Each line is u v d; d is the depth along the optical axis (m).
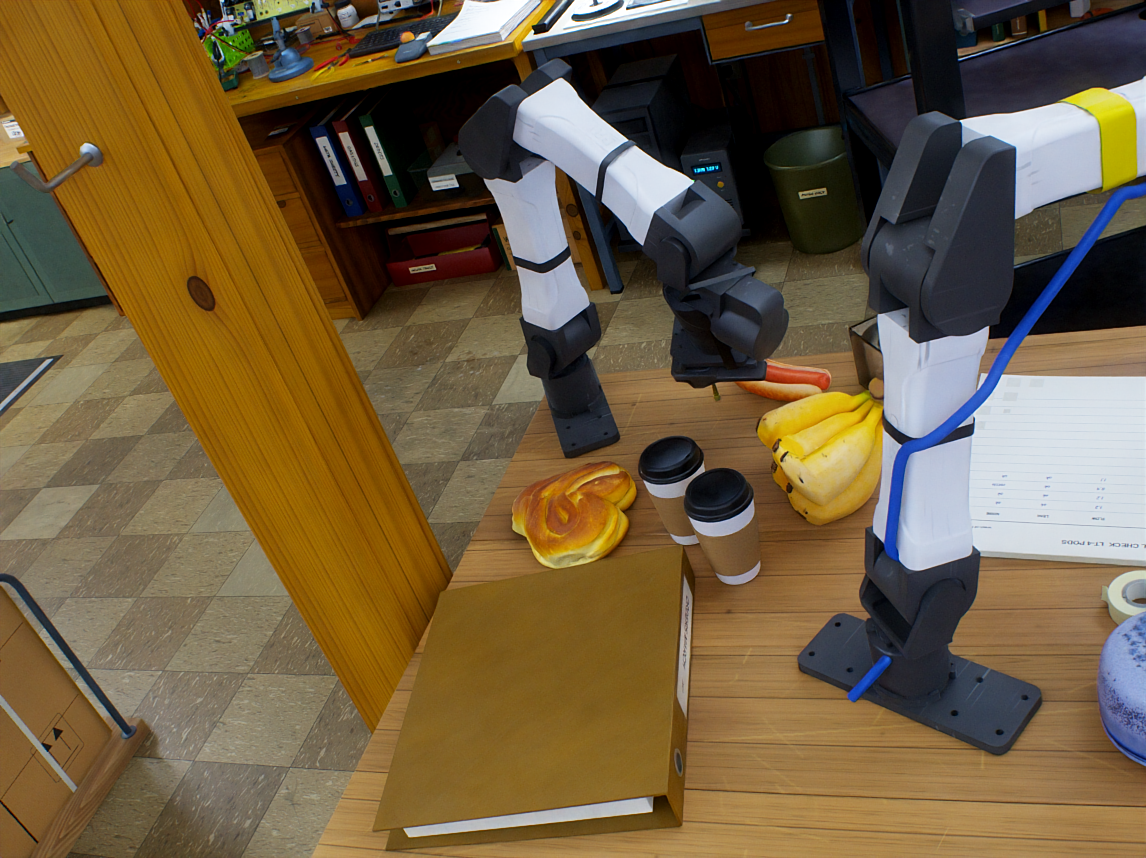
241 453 1.147
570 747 1.000
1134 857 0.811
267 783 2.189
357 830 1.048
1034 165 0.744
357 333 3.621
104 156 0.964
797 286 3.068
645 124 3.045
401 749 1.070
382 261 3.807
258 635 2.559
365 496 1.201
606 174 1.142
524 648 1.120
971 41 2.912
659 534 1.255
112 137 0.950
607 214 3.465
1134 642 0.860
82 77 0.920
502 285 3.588
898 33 3.395
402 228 3.769
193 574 2.825
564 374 1.438
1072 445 1.159
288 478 1.150
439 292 3.681
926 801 0.901
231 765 2.256
